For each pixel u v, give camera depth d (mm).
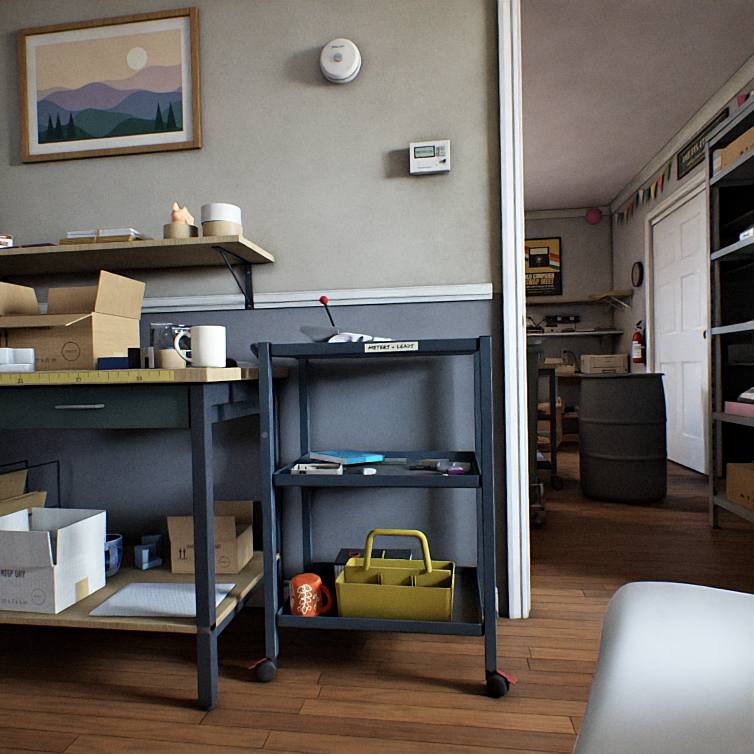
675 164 4061
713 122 3452
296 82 1773
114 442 1890
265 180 1794
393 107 1728
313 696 1305
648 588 675
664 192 4278
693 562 2129
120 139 1857
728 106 3280
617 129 3792
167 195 1845
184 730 1191
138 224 1862
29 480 1941
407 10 1716
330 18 1753
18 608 1356
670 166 4153
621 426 3028
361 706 1263
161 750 1129
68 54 1880
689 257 3913
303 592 1397
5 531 1339
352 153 1750
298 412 1792
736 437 3982
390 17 1724
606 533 2519
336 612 1443
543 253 5771
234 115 1805
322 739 1152
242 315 1814
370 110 1739
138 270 1866
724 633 602
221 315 1824
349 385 1765
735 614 621
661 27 2653
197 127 1808
